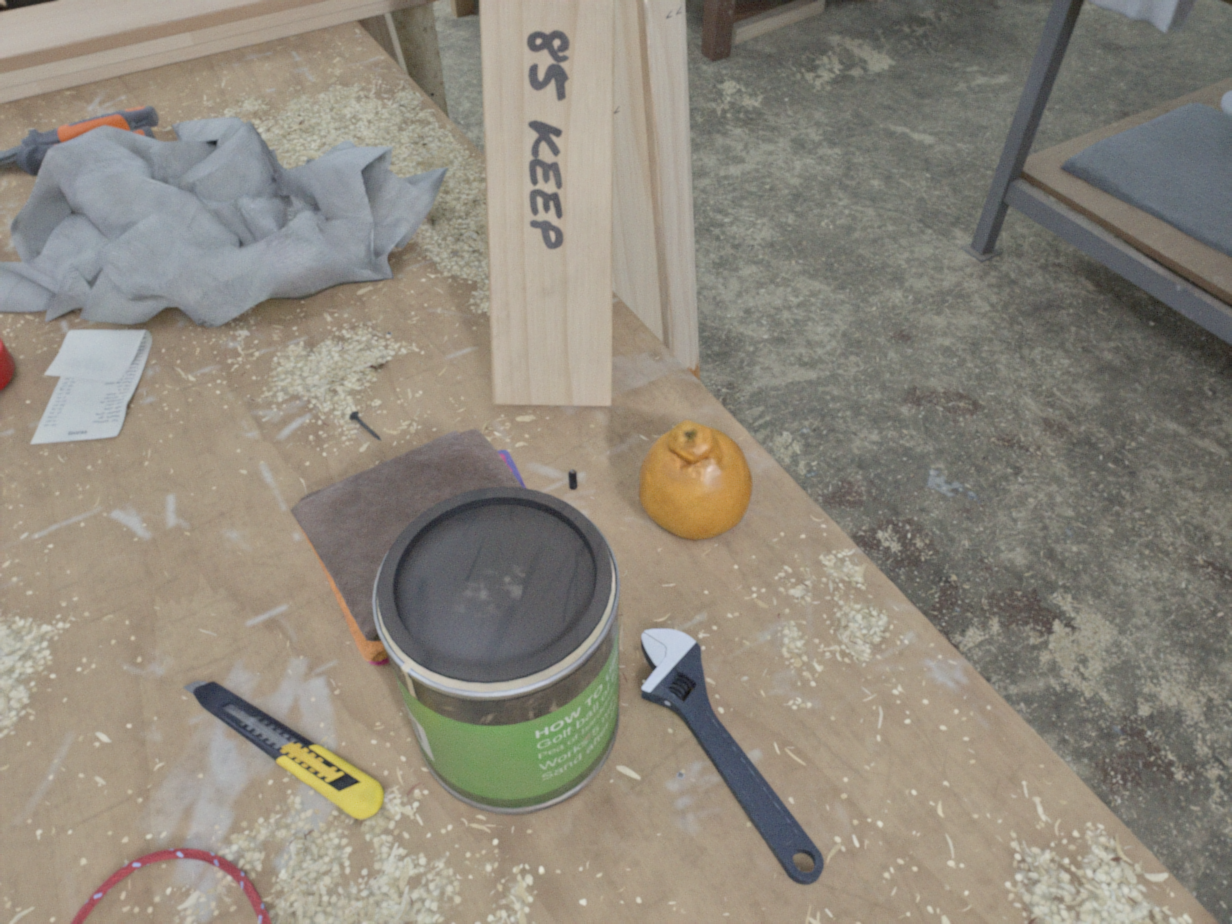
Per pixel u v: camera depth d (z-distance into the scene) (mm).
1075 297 2138
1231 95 2276
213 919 441
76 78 991
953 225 2333
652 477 558
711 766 489
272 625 549
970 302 2130
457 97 2795
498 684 382
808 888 448
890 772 486
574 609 405
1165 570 1631
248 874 454
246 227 747
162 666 531
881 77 2860
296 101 969
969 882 450
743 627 545
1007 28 3078
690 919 439
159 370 698
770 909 442
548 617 402
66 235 743
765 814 465
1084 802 476
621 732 502
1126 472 1783
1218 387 1936
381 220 779
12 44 965
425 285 765
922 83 2832
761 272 2211
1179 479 1770
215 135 830
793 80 2852
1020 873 453
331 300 752
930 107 2733
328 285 749
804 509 604
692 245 801
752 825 468
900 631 543
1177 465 1794
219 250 707
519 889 448
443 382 687
